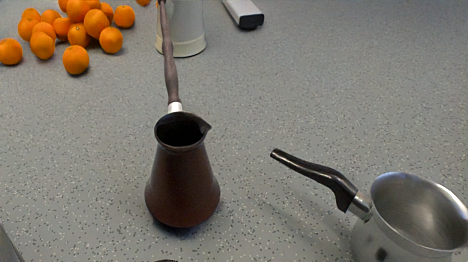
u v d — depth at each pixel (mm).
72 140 585
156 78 728
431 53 754
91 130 603
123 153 554
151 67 766
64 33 860
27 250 427
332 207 454
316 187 481
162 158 403
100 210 468
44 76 758
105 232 441
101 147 567
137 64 779
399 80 678
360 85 671
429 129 563
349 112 607
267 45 820
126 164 534
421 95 636
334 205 456
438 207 359
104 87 711
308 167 417
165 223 423
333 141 551
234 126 592
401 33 836
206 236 429
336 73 709
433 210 365
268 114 614
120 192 491
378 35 833
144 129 598
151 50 830
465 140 539
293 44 818
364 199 381
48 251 424
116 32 802
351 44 804
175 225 418
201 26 790
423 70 702
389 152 527
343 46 798
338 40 823
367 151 530
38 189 503
